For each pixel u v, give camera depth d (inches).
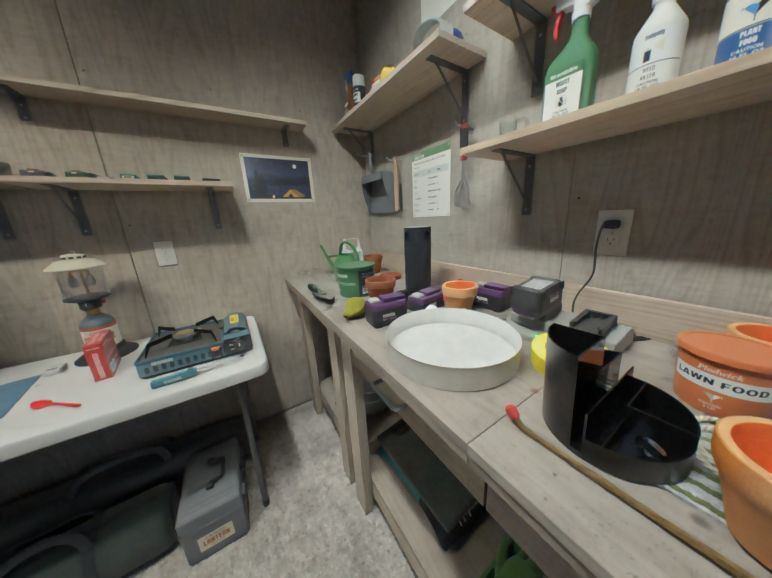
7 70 33.55
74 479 41.66
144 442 49.53
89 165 39.10
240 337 37.94
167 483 40.34
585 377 12.57
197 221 47.71
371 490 40.43
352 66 57.78
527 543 13.76
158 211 44.46
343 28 55.25
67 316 40.79
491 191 35.50
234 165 49.22
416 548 31.16
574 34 20.81
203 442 47.75
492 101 33.10
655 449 11.16
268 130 51.21
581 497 10.81
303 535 38.75
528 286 24.37
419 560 30.04
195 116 43.95
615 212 24.45
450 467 18.66
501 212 34.78
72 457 44.19
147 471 42.97
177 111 41.71
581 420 13.28
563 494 10.96
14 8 32.94
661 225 22.12
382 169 57.72
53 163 37.15
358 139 61.75
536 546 13.29
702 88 14.57
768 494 7.54
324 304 37.74
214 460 42.34
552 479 11.60
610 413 13.78
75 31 35.98
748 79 13.69
